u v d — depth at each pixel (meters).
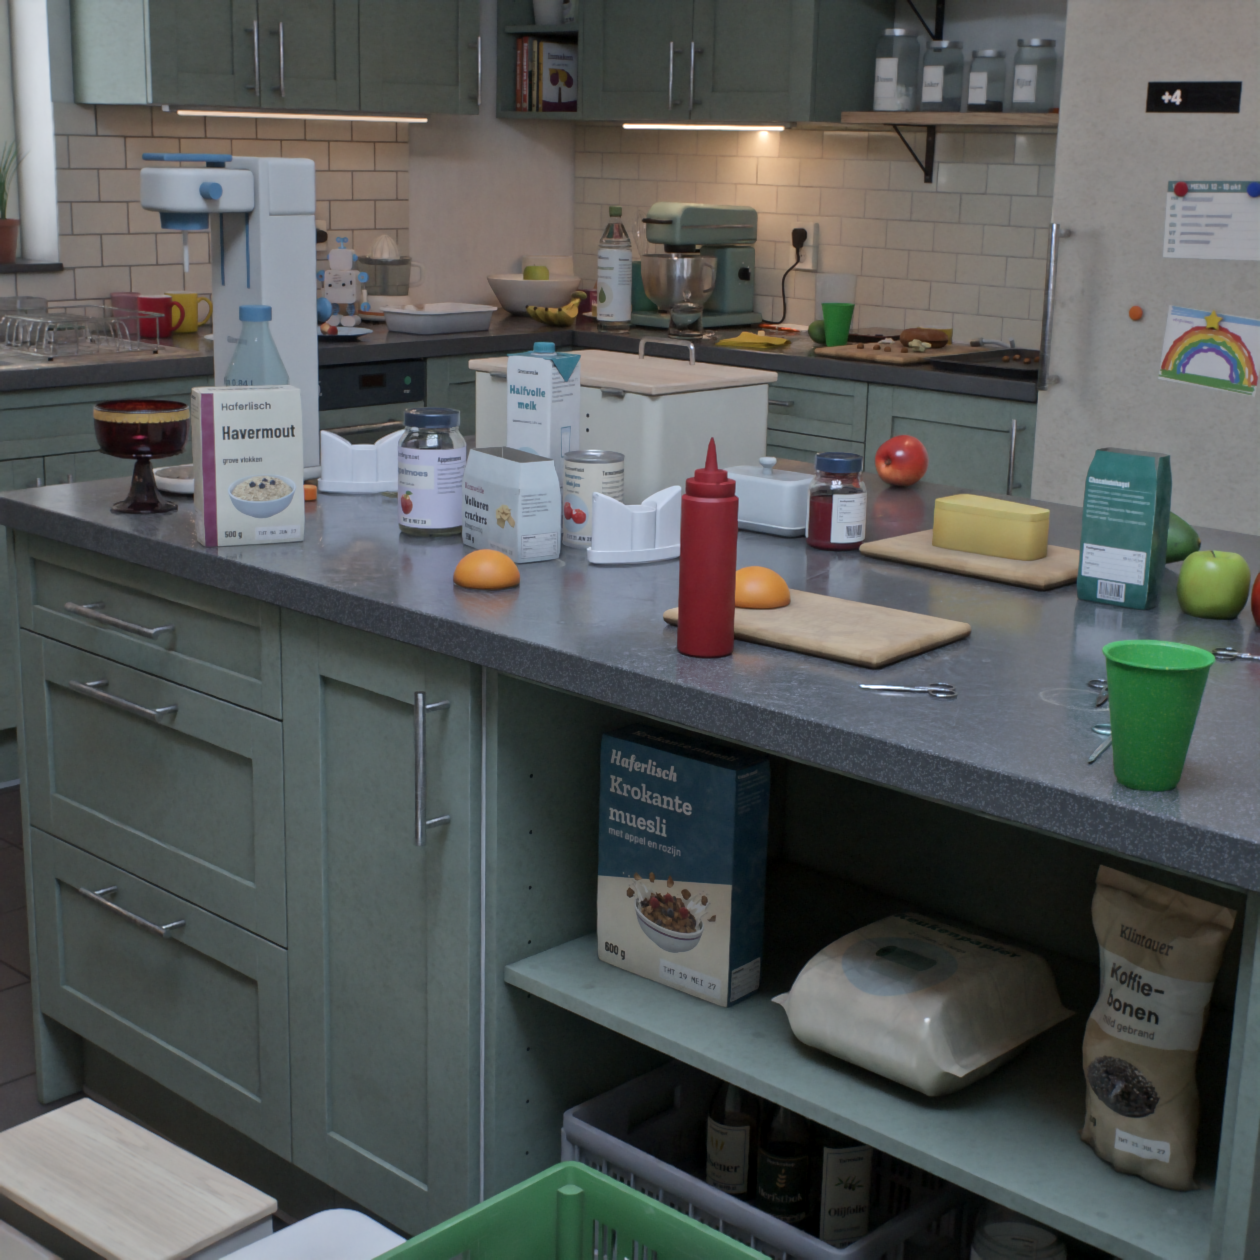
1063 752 1.596
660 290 5.140
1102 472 2.099
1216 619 2.068
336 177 5.187
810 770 2.384
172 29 4.388
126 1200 2.033
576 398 2.415
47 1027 2.816
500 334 4.913
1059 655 1.904
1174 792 1.502
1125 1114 1.677
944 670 1.839
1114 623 2.039
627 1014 1.992
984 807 1.562
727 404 2.641
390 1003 2.216
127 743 2.526
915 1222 1.979
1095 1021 1.702
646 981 2.071
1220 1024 2.001
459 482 2.398
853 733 1.643
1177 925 1.643
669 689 1.786
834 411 4.562
